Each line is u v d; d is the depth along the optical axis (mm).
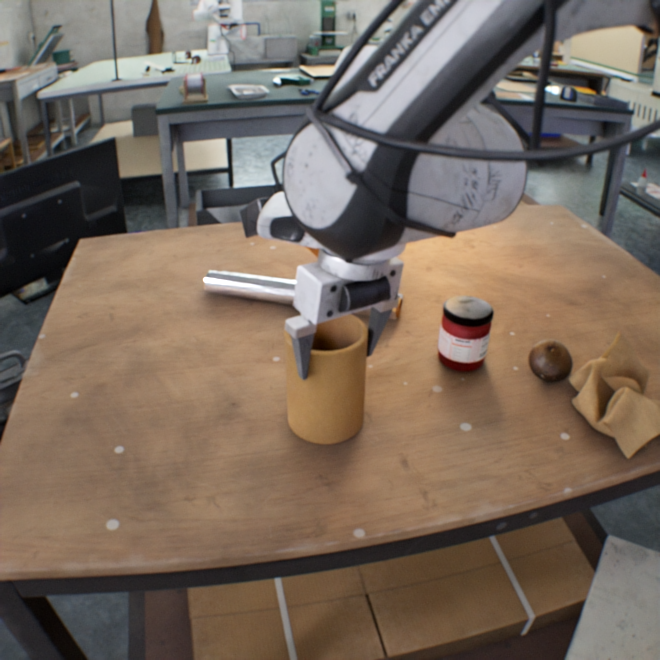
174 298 889
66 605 1145
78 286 923
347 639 908
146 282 935
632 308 879
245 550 490
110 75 3270
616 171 2357
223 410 661
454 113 276
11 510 503
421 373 728
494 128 371
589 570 1012
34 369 715
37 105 5482
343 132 309
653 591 488
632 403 581
